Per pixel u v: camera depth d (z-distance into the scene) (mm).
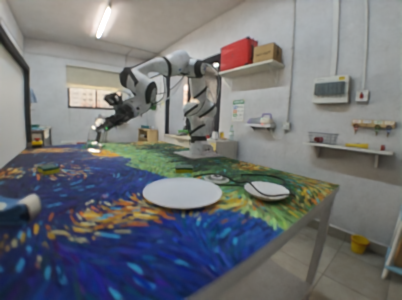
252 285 845
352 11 1367
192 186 670
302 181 820
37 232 349
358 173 1444
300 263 1273
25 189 554
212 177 790
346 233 1513
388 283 1003
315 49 1656
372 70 1314
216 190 642
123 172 837
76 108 4075
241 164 1122
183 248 352
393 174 1244
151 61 867
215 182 753
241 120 2453
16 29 2638
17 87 1077
